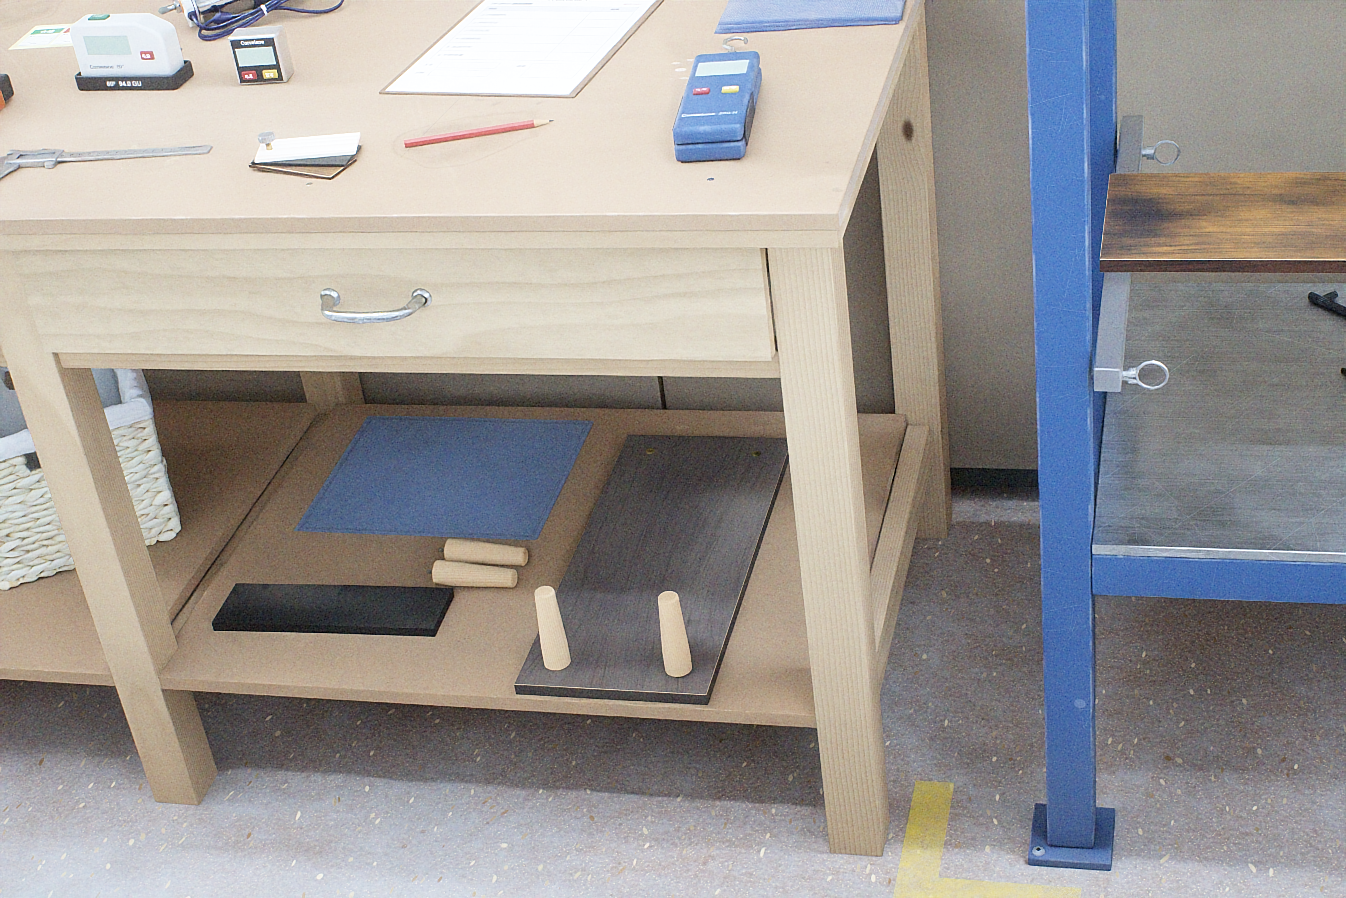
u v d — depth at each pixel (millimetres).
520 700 2245
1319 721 2353
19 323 2108
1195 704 2405
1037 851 2208
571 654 2275
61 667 2393
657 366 1969
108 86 2238
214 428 2834
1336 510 1988
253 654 2371
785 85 2025
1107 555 1992
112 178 2026
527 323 1946
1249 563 1958
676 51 2139
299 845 2379
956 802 2311
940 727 2424
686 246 1821
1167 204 2094
